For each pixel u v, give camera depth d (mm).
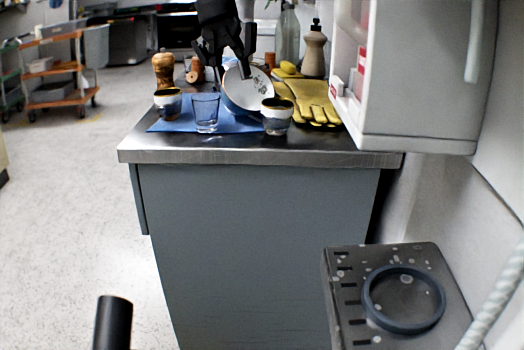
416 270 367
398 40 277
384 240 646
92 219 1809
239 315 766
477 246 330
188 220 632
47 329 1113
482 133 316
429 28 270
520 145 249
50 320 1159
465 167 368
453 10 259
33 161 2397
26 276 1351
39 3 3044
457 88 296
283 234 647
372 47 282
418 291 351
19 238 1585
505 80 265
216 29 612
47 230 1681
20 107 3516
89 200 1972
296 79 868
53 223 1742
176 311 764
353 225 639
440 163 434
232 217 628
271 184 595
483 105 303
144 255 1594
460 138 322
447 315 315
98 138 2787
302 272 697
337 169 582
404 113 311
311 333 807
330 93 463
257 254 671
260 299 737
